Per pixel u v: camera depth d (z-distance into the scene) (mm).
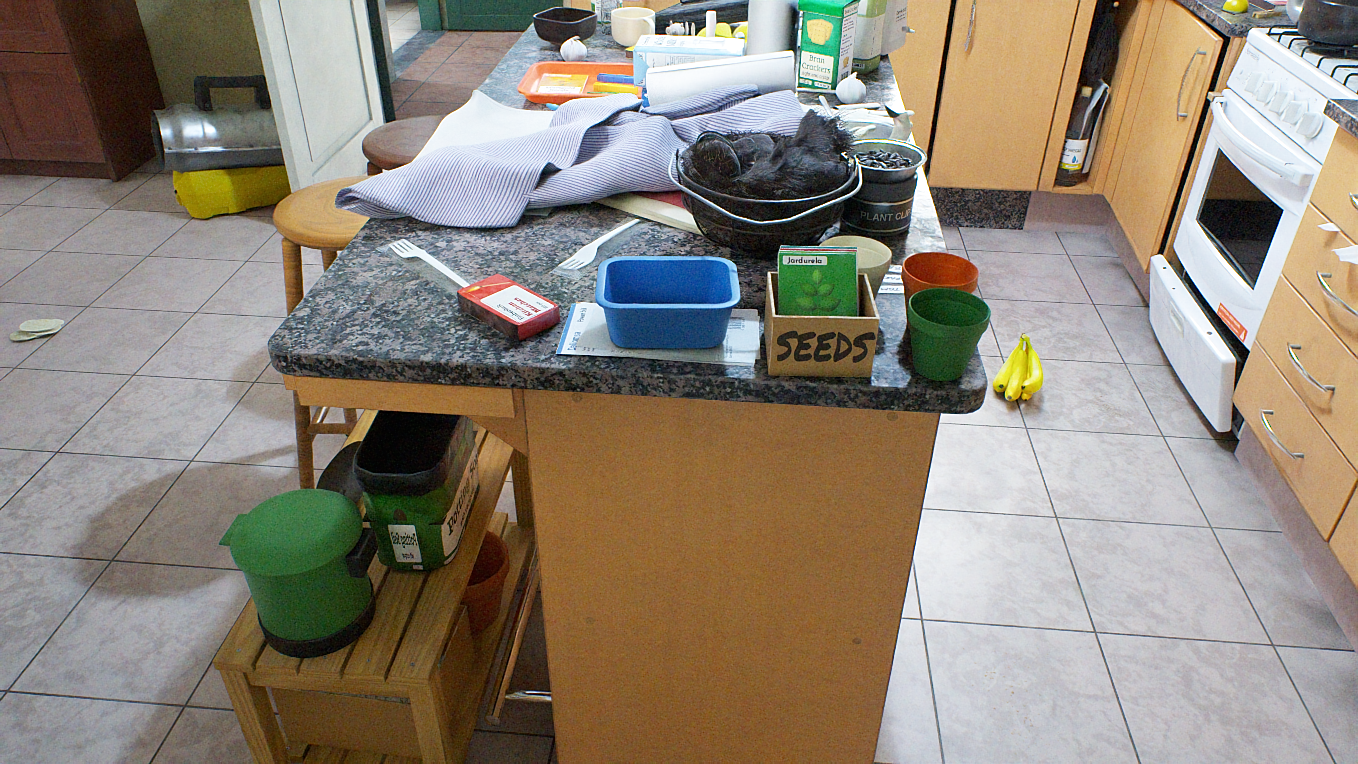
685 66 1501
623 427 1092
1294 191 2076
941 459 2341
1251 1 2529
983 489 2251
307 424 1998
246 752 1663
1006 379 2562
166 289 2993
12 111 3522
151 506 2175
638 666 1311
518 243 1253
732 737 1376
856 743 1359
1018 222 3387
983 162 3214
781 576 1197
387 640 1380
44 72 3430
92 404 2493
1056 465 2326
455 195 1290
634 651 1295
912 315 975
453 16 5414
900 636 1888
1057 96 3090
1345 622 1901
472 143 1536
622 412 1081
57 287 2996
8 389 2544
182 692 1764
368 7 3860
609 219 1316
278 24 3018
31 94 3480
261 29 2944
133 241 3261
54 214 3430
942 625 1911
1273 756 1676
